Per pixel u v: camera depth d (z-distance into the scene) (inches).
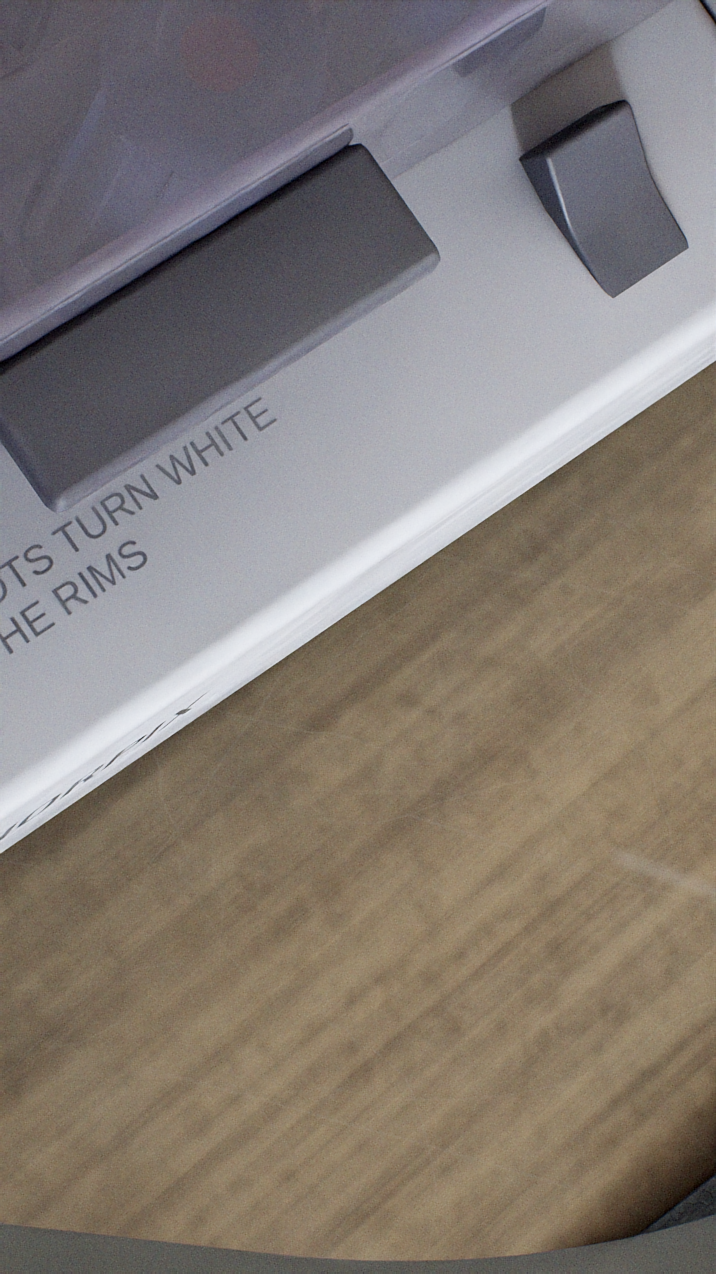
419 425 14.95
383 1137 16.66
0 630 14.22
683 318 15.41
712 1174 17.06
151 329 13.20
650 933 17.28
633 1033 17.13
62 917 16.50
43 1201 16.15
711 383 18.11
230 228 13.39
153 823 16.73
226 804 16.85
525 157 15.26
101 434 13.04
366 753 17.11
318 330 13.39
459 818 17.16
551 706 17.43
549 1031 17.02
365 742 17.12
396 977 16.87
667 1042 17.17
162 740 16.43
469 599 17.45
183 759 16.85
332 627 17.22
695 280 15.48
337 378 14.90
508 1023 16.97
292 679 17.10
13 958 16.39
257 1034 16.62
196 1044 16.52
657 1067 17.12
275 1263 4.01
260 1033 16.62
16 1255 3.95
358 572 14.80
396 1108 16.71
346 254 13.49
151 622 14.41
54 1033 16.35
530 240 15.30
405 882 17.00
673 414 18.01
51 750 14.16
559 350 15.21
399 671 17.26
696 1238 4.15
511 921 17.10
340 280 13.46
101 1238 3.99
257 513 14.65
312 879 16.88
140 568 14.45
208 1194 16.36
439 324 15.09
